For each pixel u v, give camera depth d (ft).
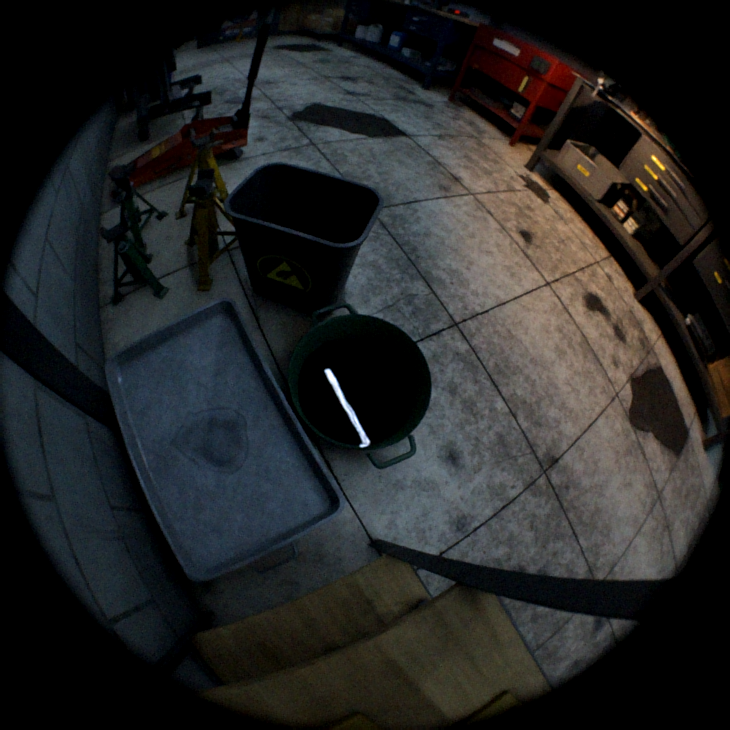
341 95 6.126
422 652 0.947
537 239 4.980
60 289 1.982
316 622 1.848
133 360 2.528
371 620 1.920
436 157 5.410
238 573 2.409
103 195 3.758
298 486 2.447
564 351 4.089
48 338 1.629
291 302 3.406
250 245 2.709
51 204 1.767
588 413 3.781
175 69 3.736
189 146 3.815
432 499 3.022
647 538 3.191
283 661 1.649
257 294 3.528
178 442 2.371
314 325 3.139
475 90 6.546
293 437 2.583
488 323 3.974
